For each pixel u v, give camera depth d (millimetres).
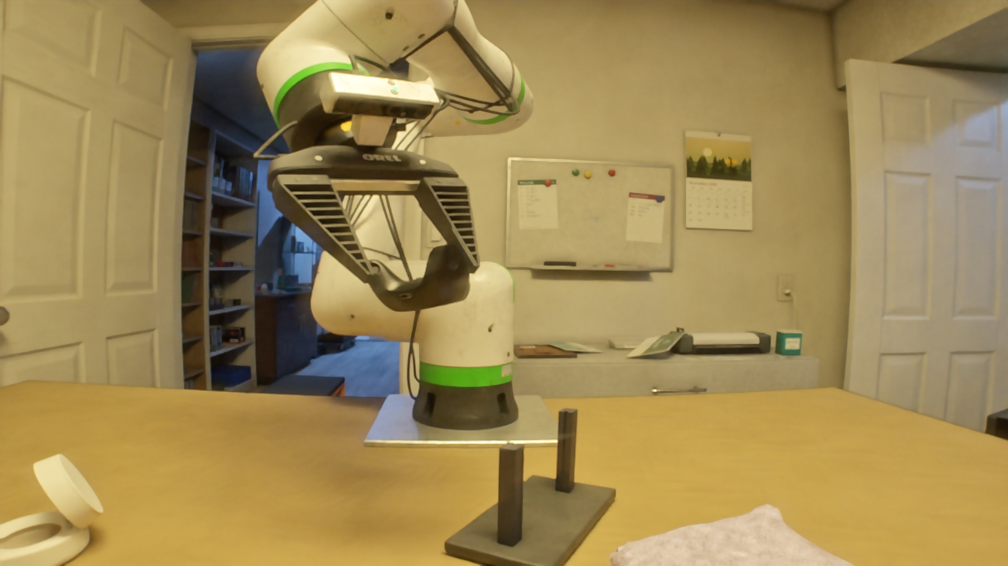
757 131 2034
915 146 1693
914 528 405
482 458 625
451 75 658
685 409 860
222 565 346
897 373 1711
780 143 2043
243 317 3933
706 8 2009
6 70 1066
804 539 390
